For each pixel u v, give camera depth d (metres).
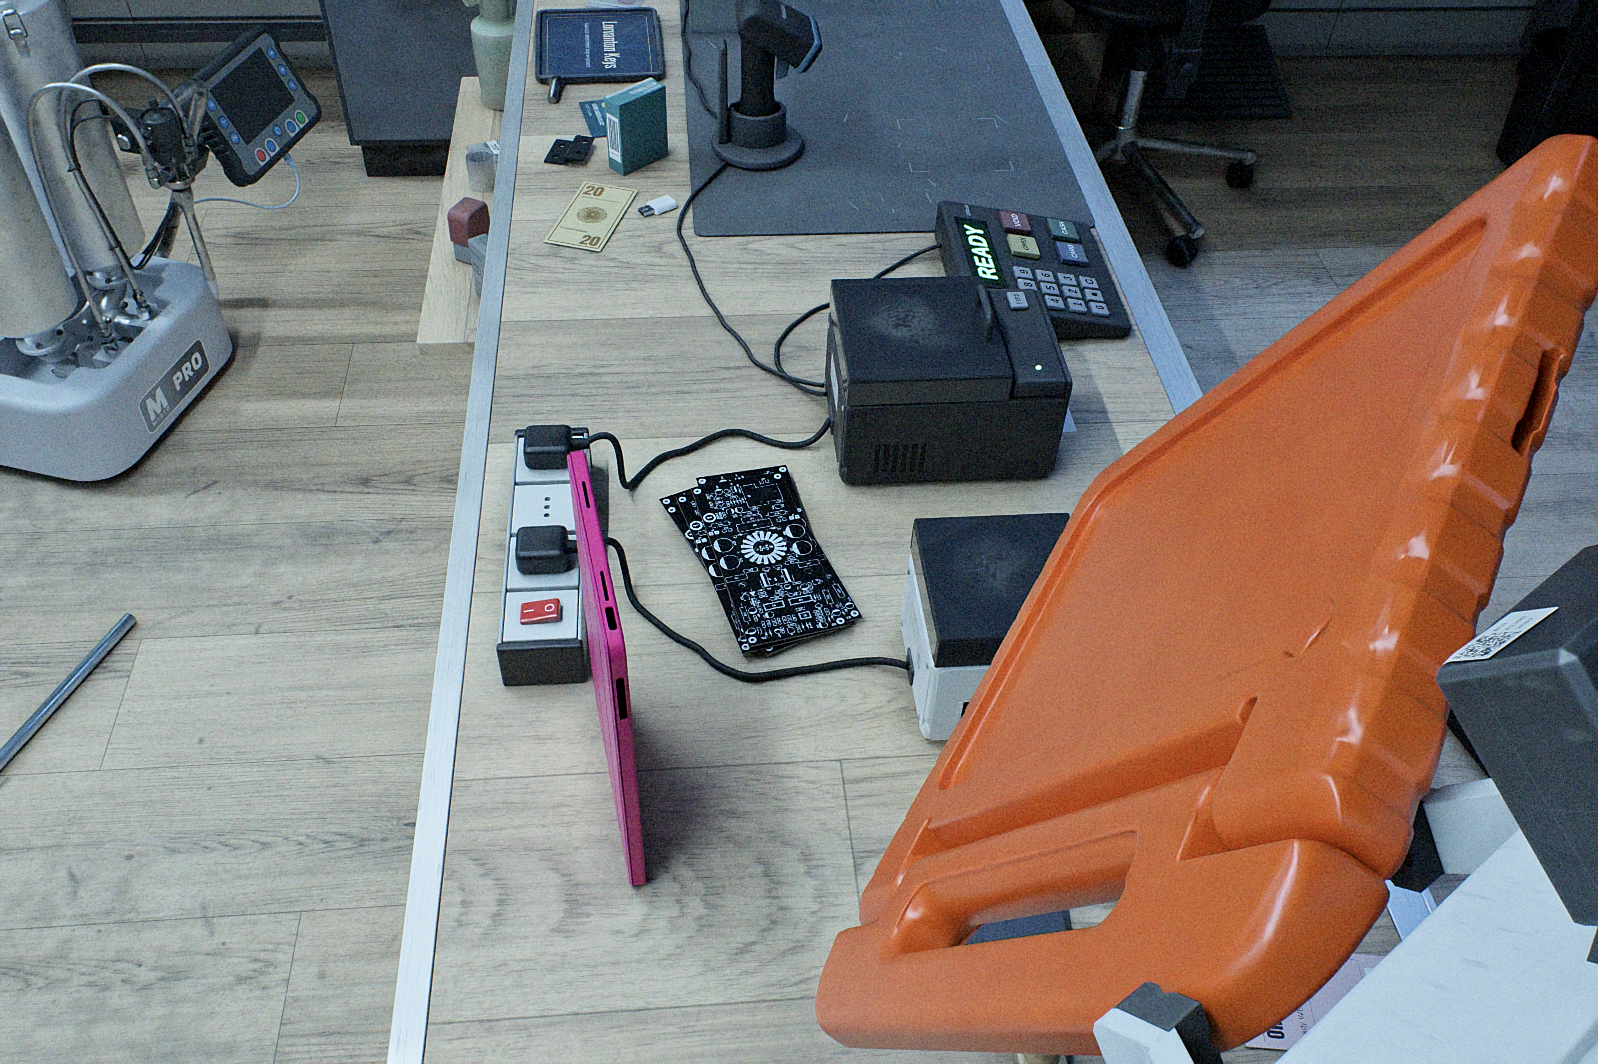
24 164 2.169
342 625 2.146
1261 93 3.393
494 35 2.107
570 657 1.025
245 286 2.758
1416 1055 0.217
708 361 1.330
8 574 2.198
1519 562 2.329
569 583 1.060
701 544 1.143
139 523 2.286
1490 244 0.366
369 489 2.361
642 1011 0.868
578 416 1.267
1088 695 0.447
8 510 2.298
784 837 0.960
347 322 2.686
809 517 1.184
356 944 1.772
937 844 0.504
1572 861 0.189
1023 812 0.434
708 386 1.303
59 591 2.176
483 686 1.044
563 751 1.005
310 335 2.654
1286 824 0.285
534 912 0.913
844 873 0.942
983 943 0.385
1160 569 0.462
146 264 2.378
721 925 0.911
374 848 1.871
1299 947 0.262
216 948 1.762
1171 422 0.547
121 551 2.241
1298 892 0.263
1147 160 2.955
